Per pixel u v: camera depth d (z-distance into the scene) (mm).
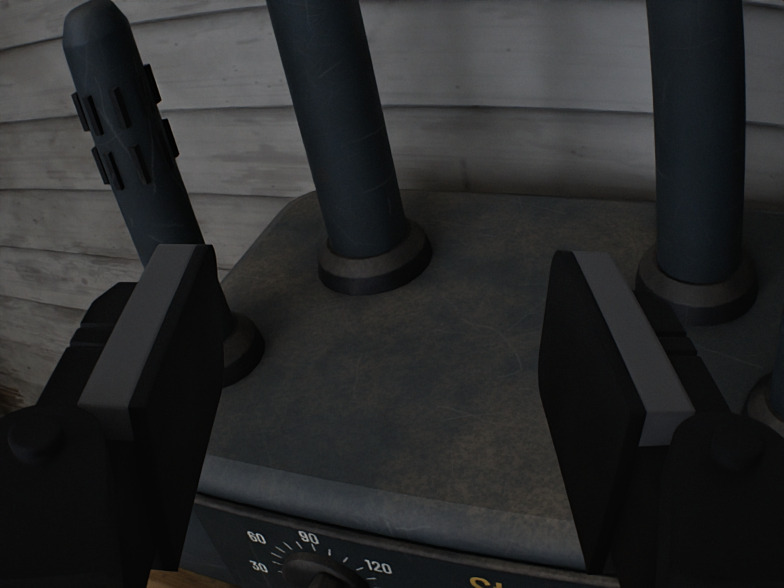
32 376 975
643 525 70
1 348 977
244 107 565
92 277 780
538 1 438
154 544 78
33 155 700
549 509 264
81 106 283
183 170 630
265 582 333
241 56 540
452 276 380
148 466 73
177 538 81
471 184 530
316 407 326
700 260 311
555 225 397
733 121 275
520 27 450
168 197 305
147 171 294
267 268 415
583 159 487
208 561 347
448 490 279
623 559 75
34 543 53
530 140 495
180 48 557
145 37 565
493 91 480
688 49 260
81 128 655
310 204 460
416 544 275
